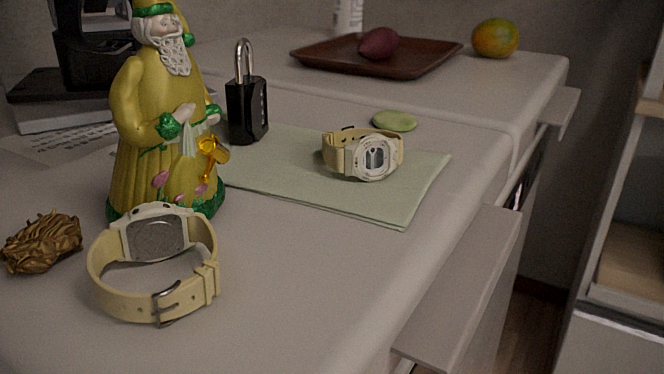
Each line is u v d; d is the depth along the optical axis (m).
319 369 0.222
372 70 0.688
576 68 1.385
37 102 0.518
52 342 0.232
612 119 1.387
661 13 1.198
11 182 0.381
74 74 0.538
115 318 0.248
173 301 0.238
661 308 1.067
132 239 0.273
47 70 0.605
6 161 0.416
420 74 0.693
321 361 0.226
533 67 0.780
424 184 0.384
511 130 0.529
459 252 0.355
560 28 1.367
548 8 1.363
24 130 0.466
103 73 0.545
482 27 0.812
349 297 0.266
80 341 0.233
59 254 0.283
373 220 0.338
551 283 1.677
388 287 0.277
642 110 0.937
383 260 0.298
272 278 0.280
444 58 0.745
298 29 1.065
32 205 0.349
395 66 0.753
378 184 0.386
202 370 0.219
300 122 0.521
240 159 0.424
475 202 0.395
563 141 1.478
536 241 1.646
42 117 0.476
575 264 1.607
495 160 0.452
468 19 1.484
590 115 1.413
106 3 0.523
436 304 0.303
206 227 0.281
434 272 0.322
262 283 0.275
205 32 1.097
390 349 0.271
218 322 0.247
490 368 1.143
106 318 0.248
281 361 0.225
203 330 0.241
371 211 0.344
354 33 0.922
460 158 0.442
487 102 0.601
